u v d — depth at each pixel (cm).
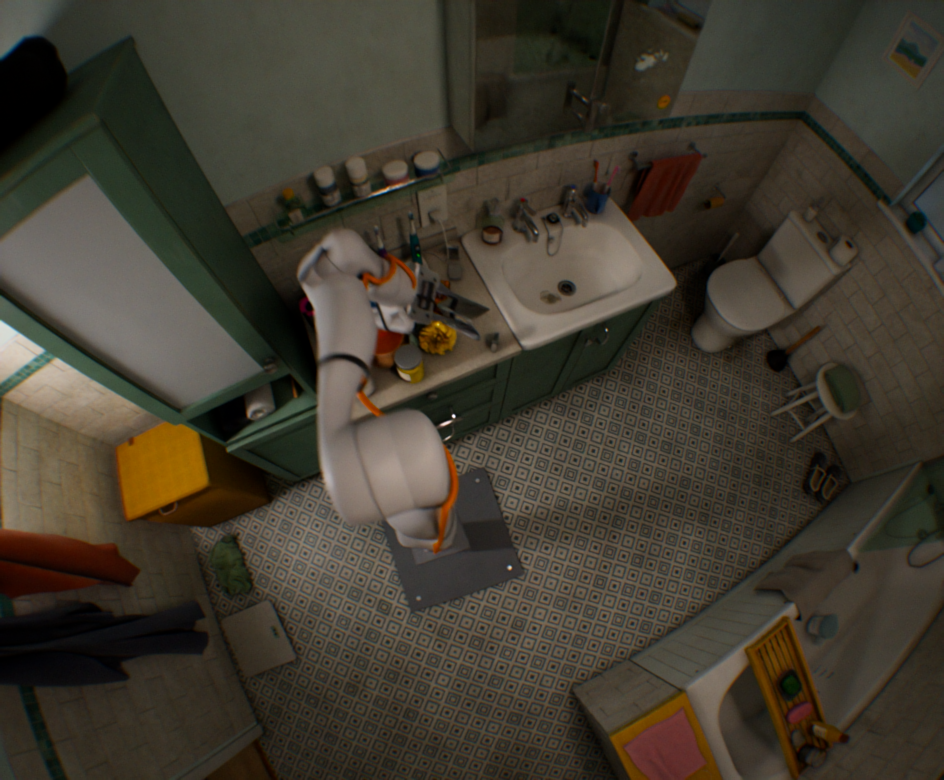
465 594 169.7
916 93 75.8
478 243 133.0
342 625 165.1
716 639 129.7
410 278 67.1
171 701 105.5
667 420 198.3
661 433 195.9
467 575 172.7
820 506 179.1
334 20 59.0
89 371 64.8
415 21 65.5
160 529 154.2
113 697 82.0
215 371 88.3
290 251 109.0
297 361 113.2
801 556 137.9
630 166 133.9
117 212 44.5
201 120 64.6
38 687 58.0
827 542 141.3
